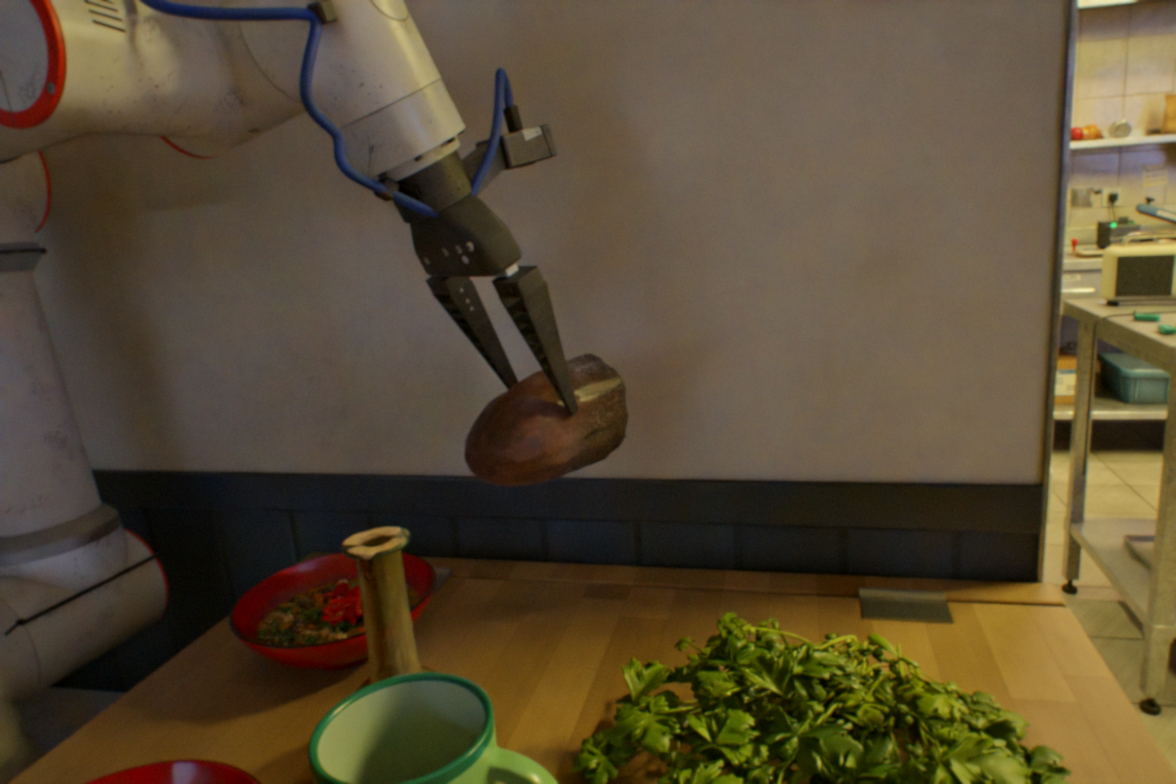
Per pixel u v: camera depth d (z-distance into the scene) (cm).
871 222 66.1
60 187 84.3
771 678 48.3
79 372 89.6
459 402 79.1
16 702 70.5
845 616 66.1
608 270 72.3
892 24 62.2
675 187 69.2
